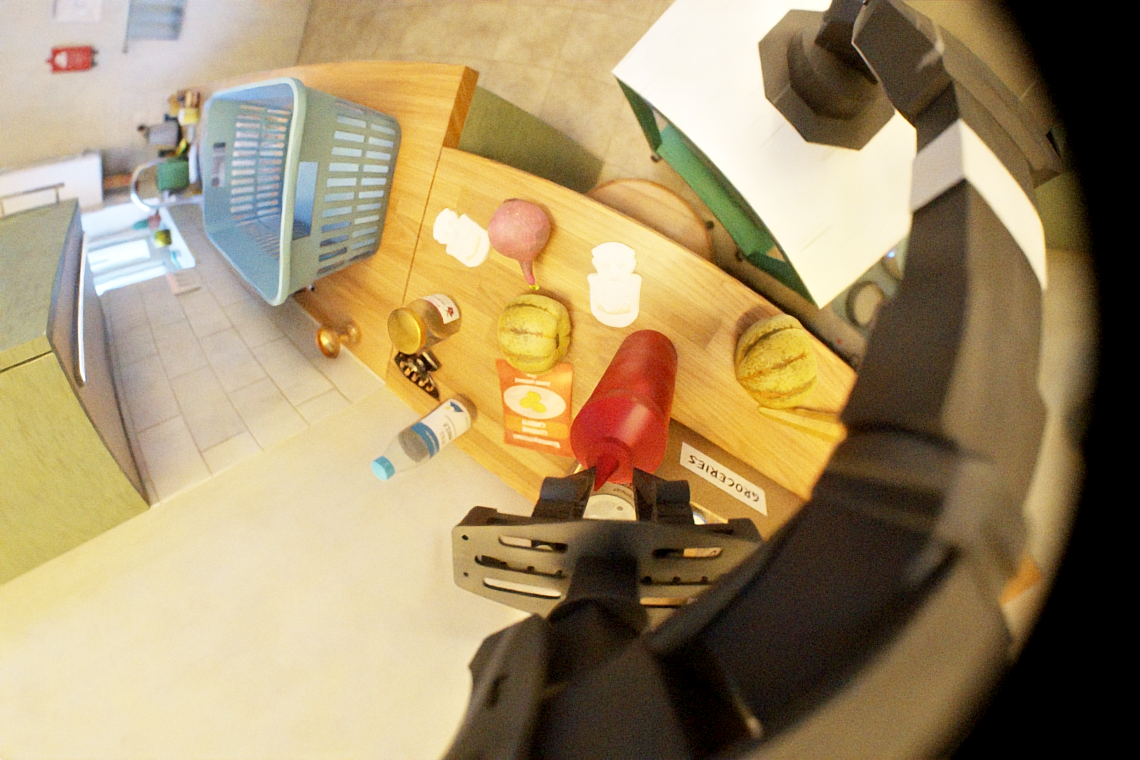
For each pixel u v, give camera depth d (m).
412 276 0.567
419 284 0.563
